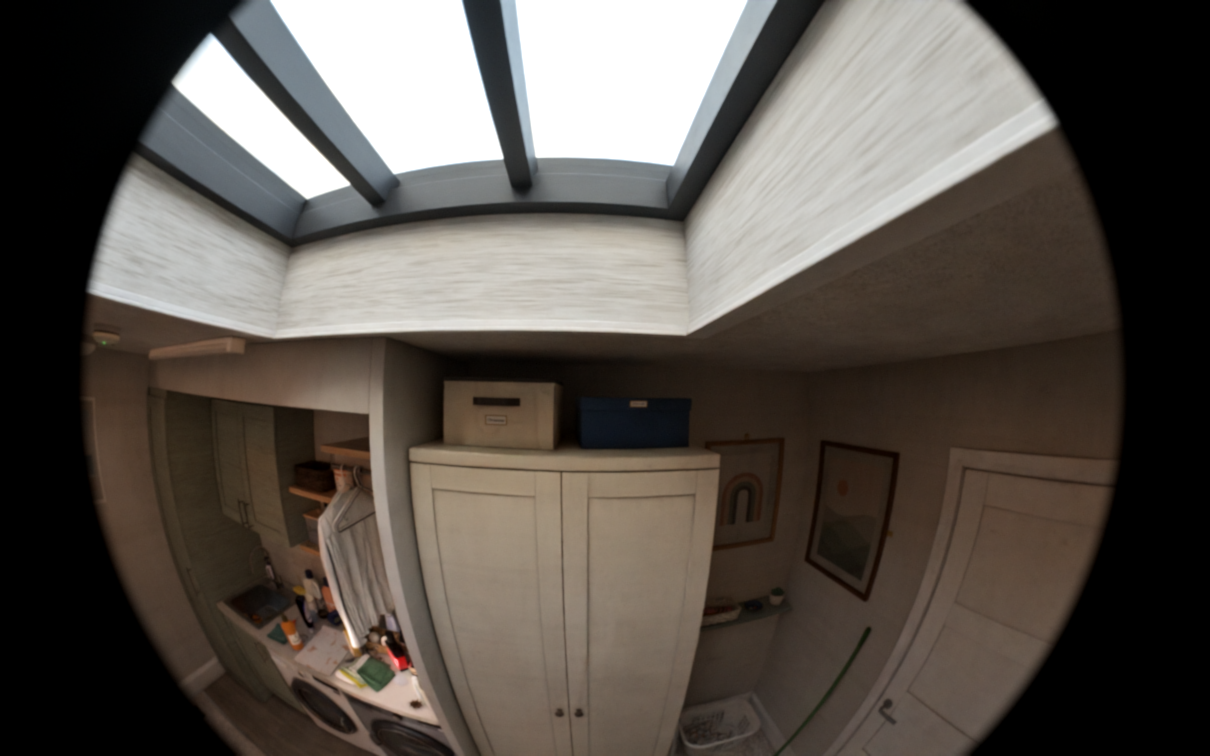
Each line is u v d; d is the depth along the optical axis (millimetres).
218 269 317
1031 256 97
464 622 818
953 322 365
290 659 634
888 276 269
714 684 1416
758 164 318
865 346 701
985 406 514
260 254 443
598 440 1009
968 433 578
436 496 837
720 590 1449
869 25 78
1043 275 102
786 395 1522
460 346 922
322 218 523
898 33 59
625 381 1462
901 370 913
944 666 333
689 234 599
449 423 956
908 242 170
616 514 875
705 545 882
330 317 561
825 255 220
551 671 821
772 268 322
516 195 560
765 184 312
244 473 963
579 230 611
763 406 1509
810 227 246
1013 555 277
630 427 1025
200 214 217
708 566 880
